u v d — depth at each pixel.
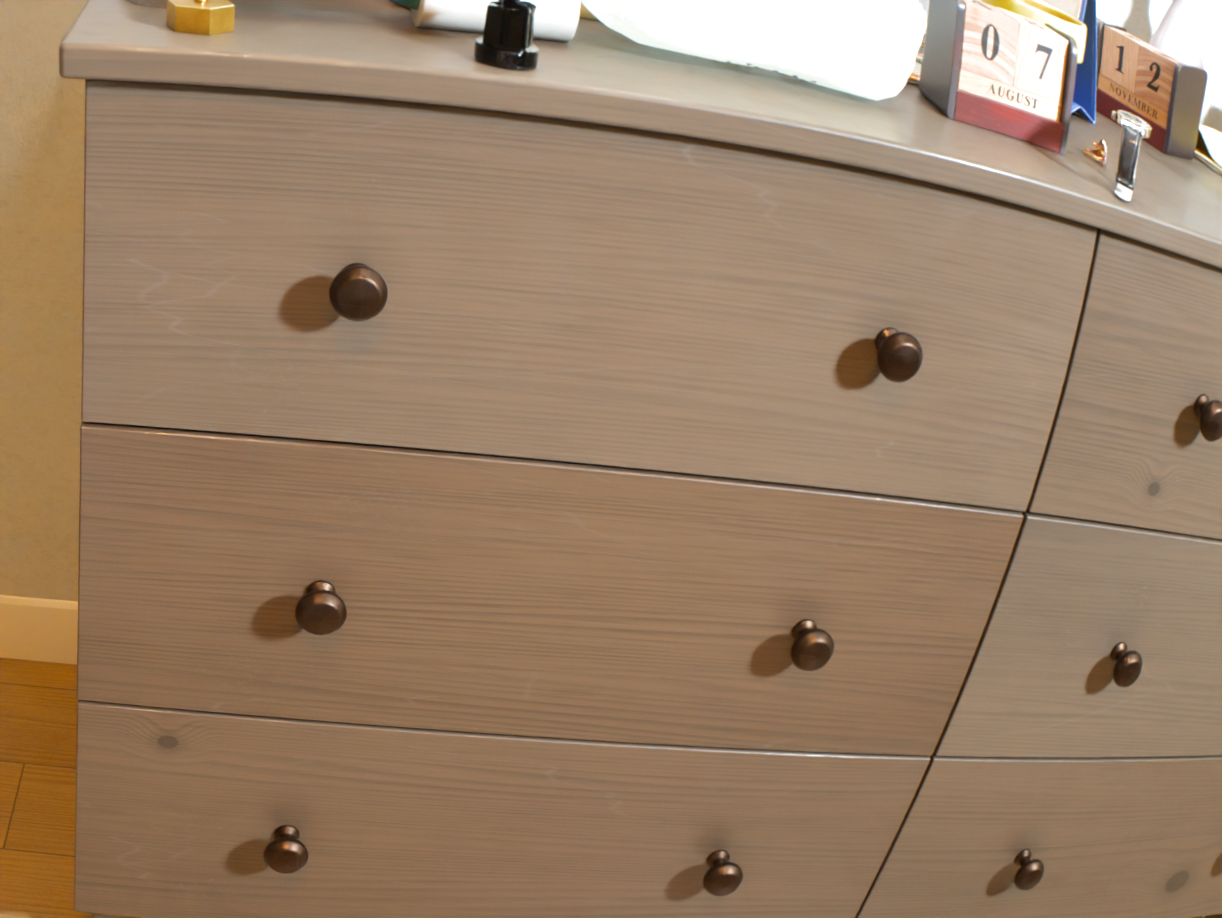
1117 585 0.861
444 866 1.098
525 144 0.786
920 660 0.929
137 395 0.915
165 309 0.880
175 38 0.798
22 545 1.571
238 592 0.985
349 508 0.936
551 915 1.113
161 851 1.129
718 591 0.926
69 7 1.246
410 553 0.948
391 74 0.766
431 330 0.860
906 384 0.818
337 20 0.853
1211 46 0.992
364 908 1.135
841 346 0.815
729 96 0.764
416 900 1.122
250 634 1.002
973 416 0.819
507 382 0.870
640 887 1.084
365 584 0.966
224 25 0.810
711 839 1.047
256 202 0.833
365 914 1.138
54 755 1.512
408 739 1.033
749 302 0.812
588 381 0.860
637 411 0.865
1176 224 0.694
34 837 1.411
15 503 1.544
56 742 1.530
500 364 0.864
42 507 1.541
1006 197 0.723
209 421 0.917
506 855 1.083
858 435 0.845
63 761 1.505
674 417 0.863
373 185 0.816
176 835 1.118
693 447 0.872
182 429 0.931
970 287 0.772
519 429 0.886
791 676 0.954
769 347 0.825
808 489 0.875
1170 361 0.756
